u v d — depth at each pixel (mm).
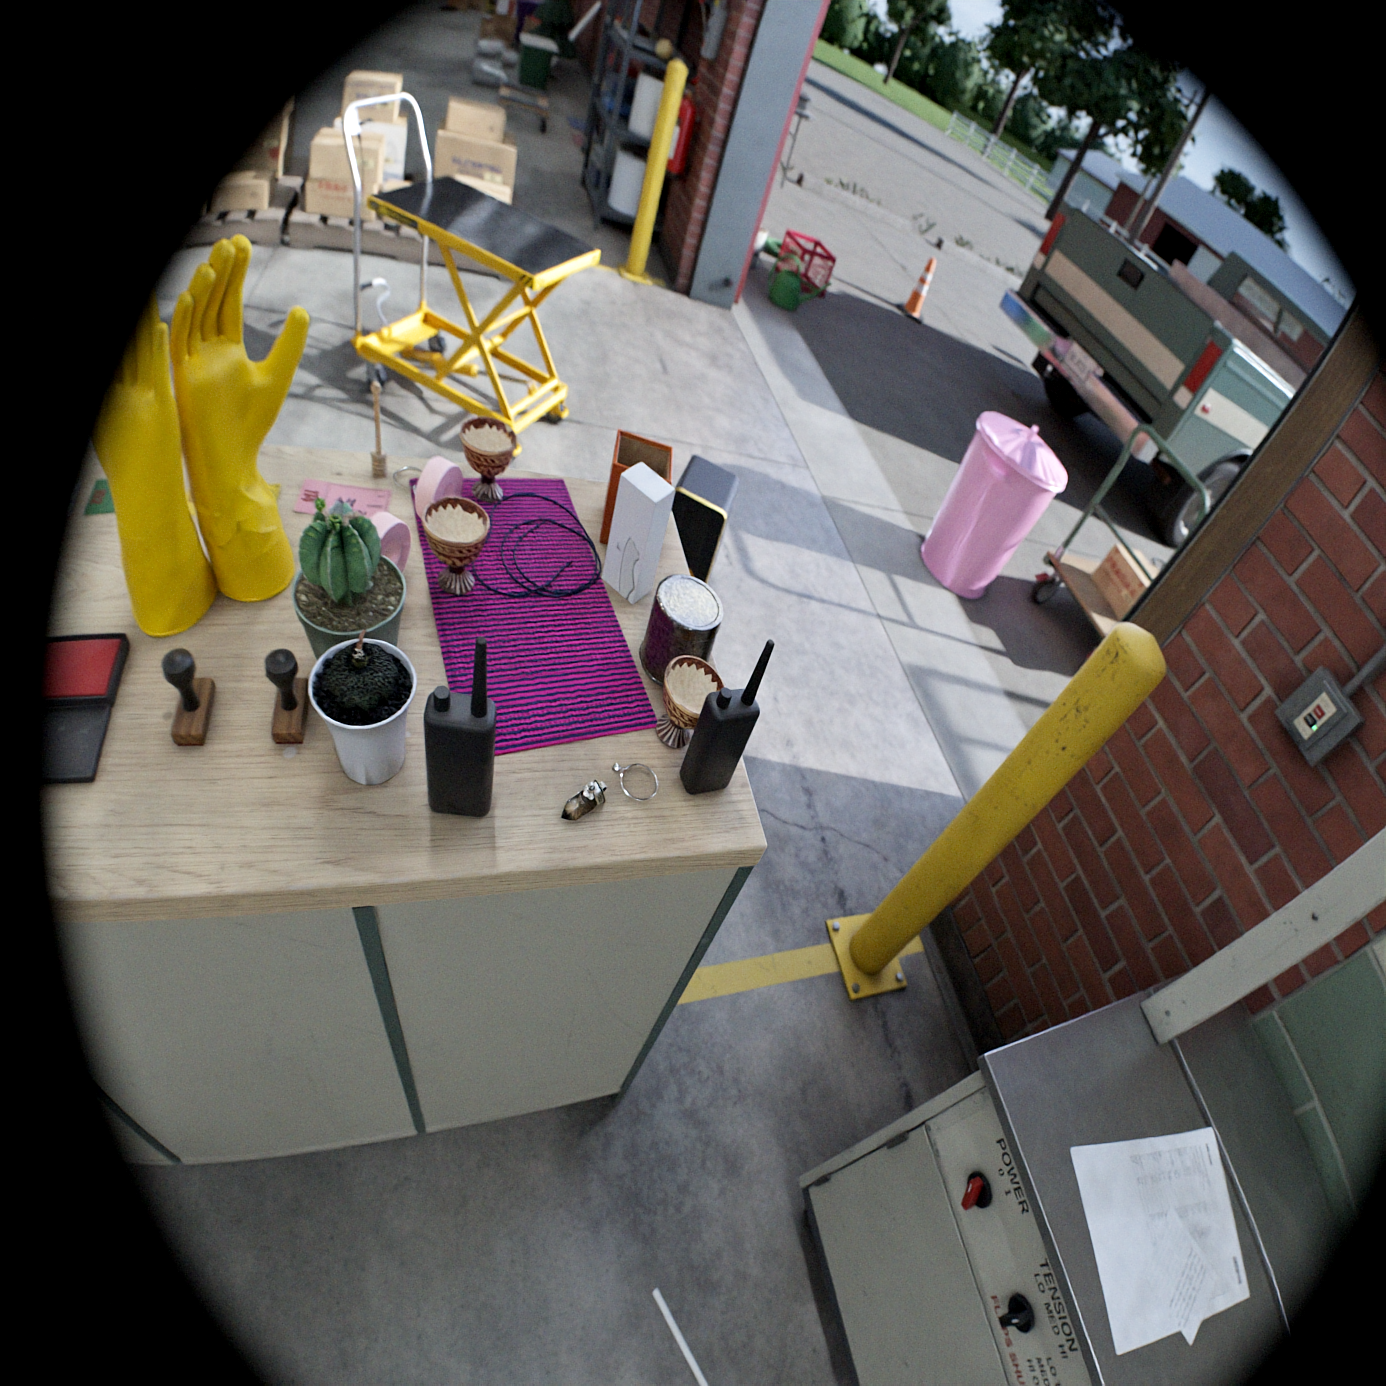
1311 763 974
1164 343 3995
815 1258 1332
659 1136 1358
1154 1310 687
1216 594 1156
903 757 2324
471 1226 1140
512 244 2019
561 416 2617
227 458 533
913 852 2088
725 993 1591
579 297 3442
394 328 2408
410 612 695
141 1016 569
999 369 5952
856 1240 1105
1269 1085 967
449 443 2345
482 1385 1008
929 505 3576
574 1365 1078
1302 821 1021
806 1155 1448
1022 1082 804
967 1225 855
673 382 3255
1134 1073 878
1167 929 1263
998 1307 797
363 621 561
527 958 729
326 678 502
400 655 557
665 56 3568
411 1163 1157
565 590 799
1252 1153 875
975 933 1763
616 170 4048
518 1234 1163
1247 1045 999
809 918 1802
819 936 1782
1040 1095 802
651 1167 1319
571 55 6539
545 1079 1088
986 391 5327
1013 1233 779
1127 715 1087
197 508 549
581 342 3149
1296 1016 1021
